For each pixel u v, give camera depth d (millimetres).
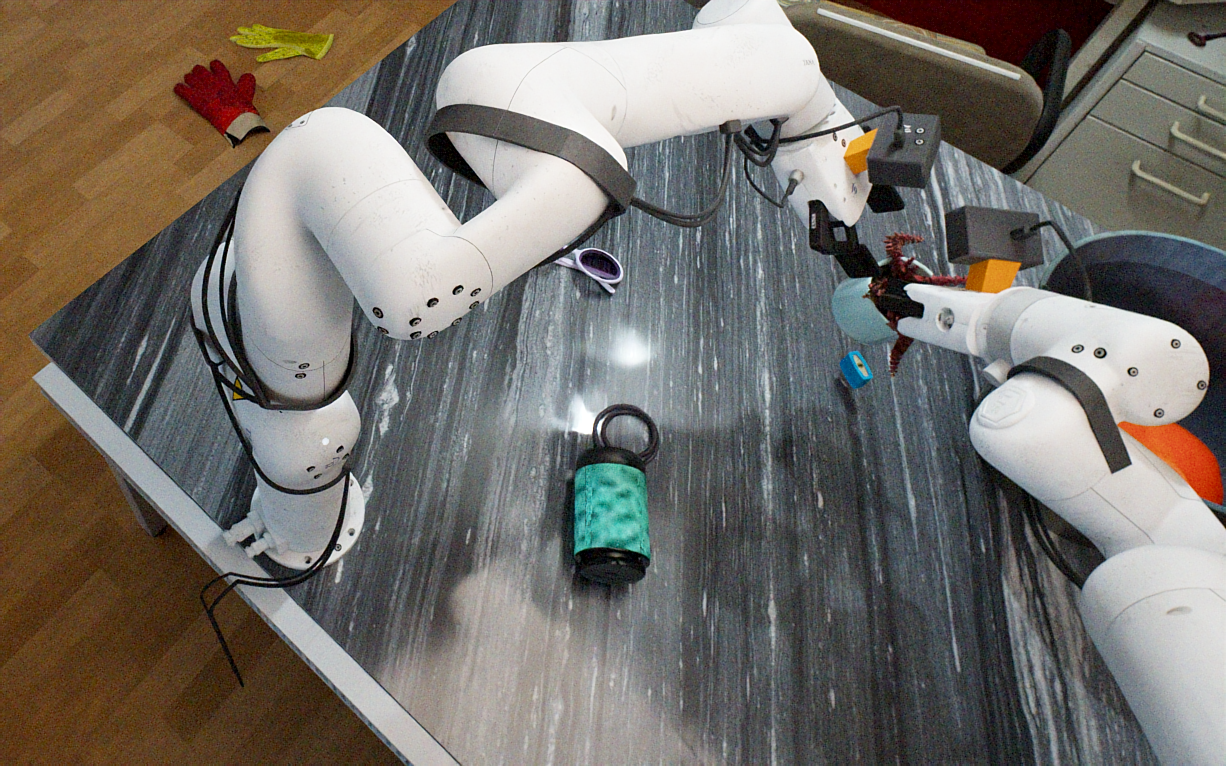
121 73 2518
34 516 1824
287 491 879
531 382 1203
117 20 2637
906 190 1402
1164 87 1809
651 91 721
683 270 1308
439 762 956
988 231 836
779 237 1345
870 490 1130
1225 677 478
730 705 990
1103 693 1005
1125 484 659
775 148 837
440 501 1110
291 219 674
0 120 2411
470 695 989
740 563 1076
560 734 970
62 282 2133
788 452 1156
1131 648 524
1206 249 1064
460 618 1034
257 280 678
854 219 910
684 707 988
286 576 1056
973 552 1090
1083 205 2057
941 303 836
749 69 731
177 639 1701
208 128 2412
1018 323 757
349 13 2677
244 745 1605
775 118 865
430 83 1506
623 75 706
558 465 1139
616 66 706
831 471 1143
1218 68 1739
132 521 1823
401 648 1015
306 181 656
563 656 1014
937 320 838
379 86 1499
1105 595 554
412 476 1127
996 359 784
